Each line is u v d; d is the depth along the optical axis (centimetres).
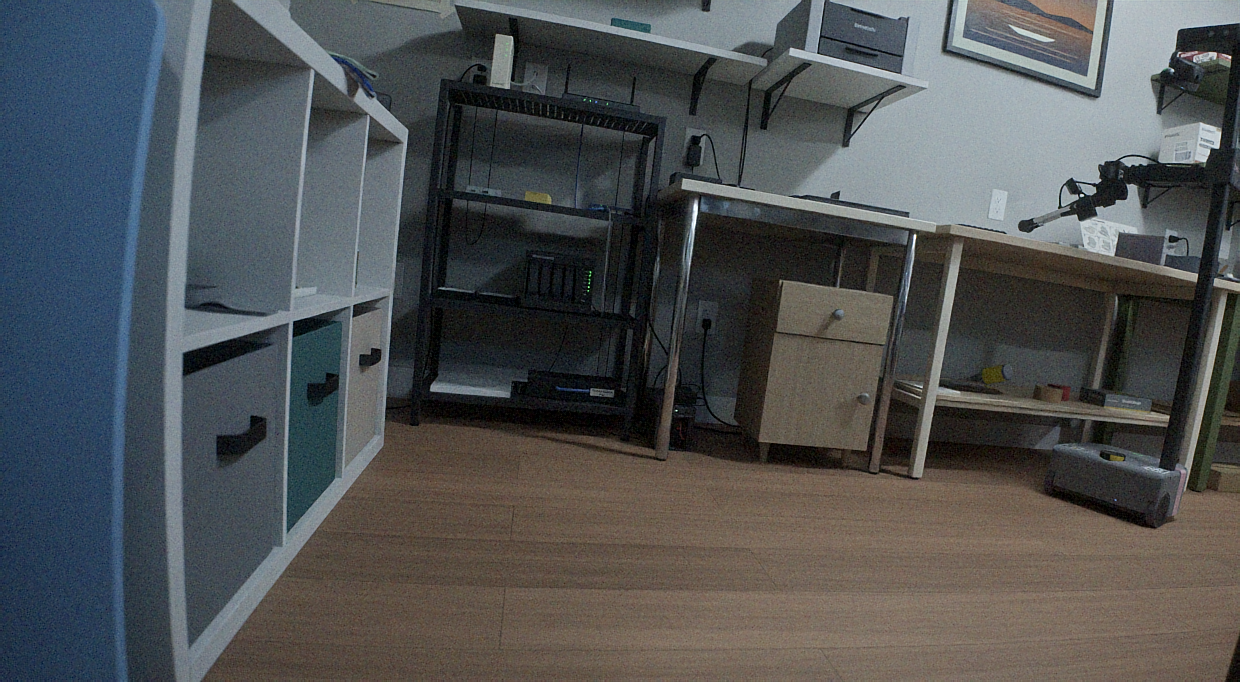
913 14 251.3
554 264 204.1
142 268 60.3
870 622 115.0
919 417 213.4
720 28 235.0
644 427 227.0
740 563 132.2
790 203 190.1
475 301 204.9
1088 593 139.4
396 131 150.5
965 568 145.3
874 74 208.4
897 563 143.2
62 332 52.2
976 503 197.2
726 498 170.6
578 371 242.5
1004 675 102.7
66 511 53.2
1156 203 292.9
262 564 96.0
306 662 81.2
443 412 217.8
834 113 250.1
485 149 222.8
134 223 53.9
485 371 234.6
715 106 239.1
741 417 224.5
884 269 265.4
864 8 246.3
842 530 158.9
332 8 203.6
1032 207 277.3
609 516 147.5
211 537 77.8
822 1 202.2
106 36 51.0
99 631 54.5
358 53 208.0
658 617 107.1
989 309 280.0
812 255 257.1
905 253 205.5
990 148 268.2
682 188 182.1
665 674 91.9
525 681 85.7
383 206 161.3
